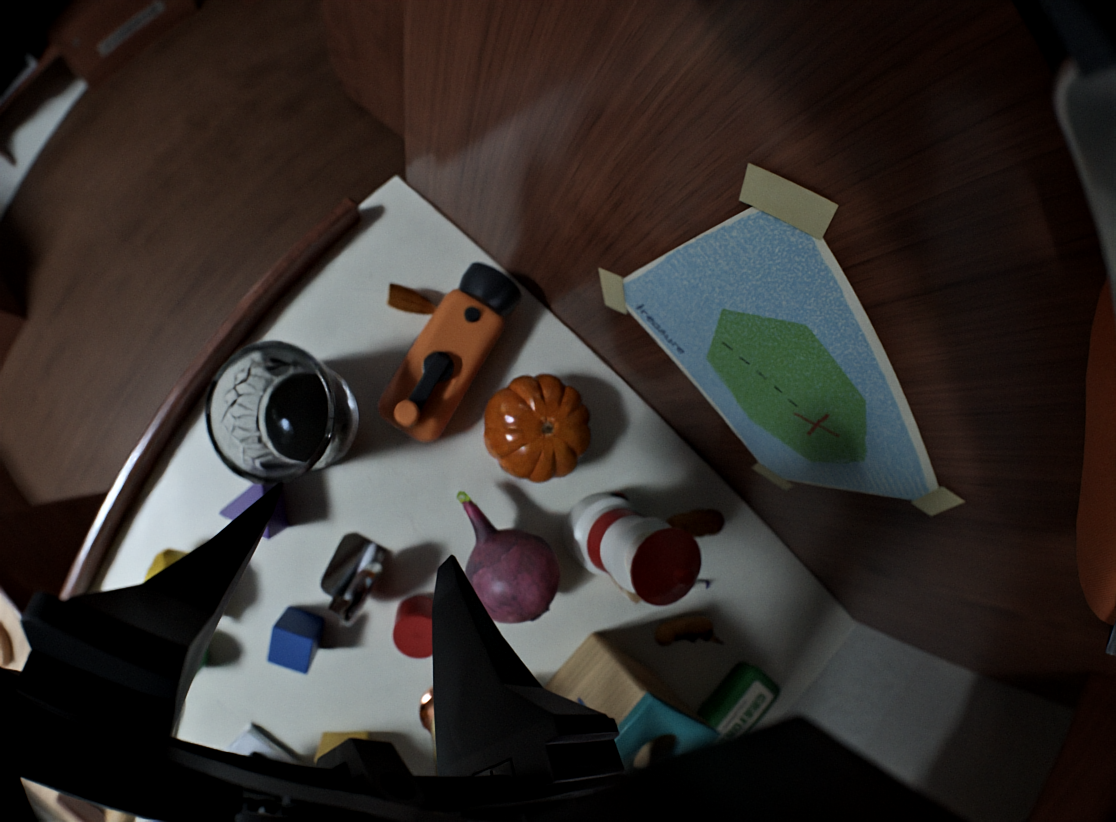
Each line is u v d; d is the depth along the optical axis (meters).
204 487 0.241
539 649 0.334
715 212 0.157
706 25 0.090
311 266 0.272
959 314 0.111
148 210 0.695
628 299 0.254
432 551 0.306
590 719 0.097
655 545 0.238
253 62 0.769
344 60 0.743
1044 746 0.207
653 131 0.139
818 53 0.078
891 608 0.372
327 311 0.279
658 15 0.095
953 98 0.063
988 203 0.077
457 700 0.113
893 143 0.086
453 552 0.312
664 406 0.357
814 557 0.411
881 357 0.154
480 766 0.096
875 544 0.290
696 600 0.393
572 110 0.152
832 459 0.243
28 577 0.257
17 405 0.533
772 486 0.341
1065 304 0.075
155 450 0.216
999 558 0.182
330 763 0.067
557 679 0.328
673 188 0.160
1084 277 0.065
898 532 0.251
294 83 0.829
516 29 0.125
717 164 0.136
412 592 0.299
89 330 0.642
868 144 0.091
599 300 0.280
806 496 0.312
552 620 0.339
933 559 0.241
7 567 0.229
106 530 0.191
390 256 0.296
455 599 0.132
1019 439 0.123
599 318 0.302
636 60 0.115
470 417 0.319
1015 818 0.173
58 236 0.568
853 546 0.322
